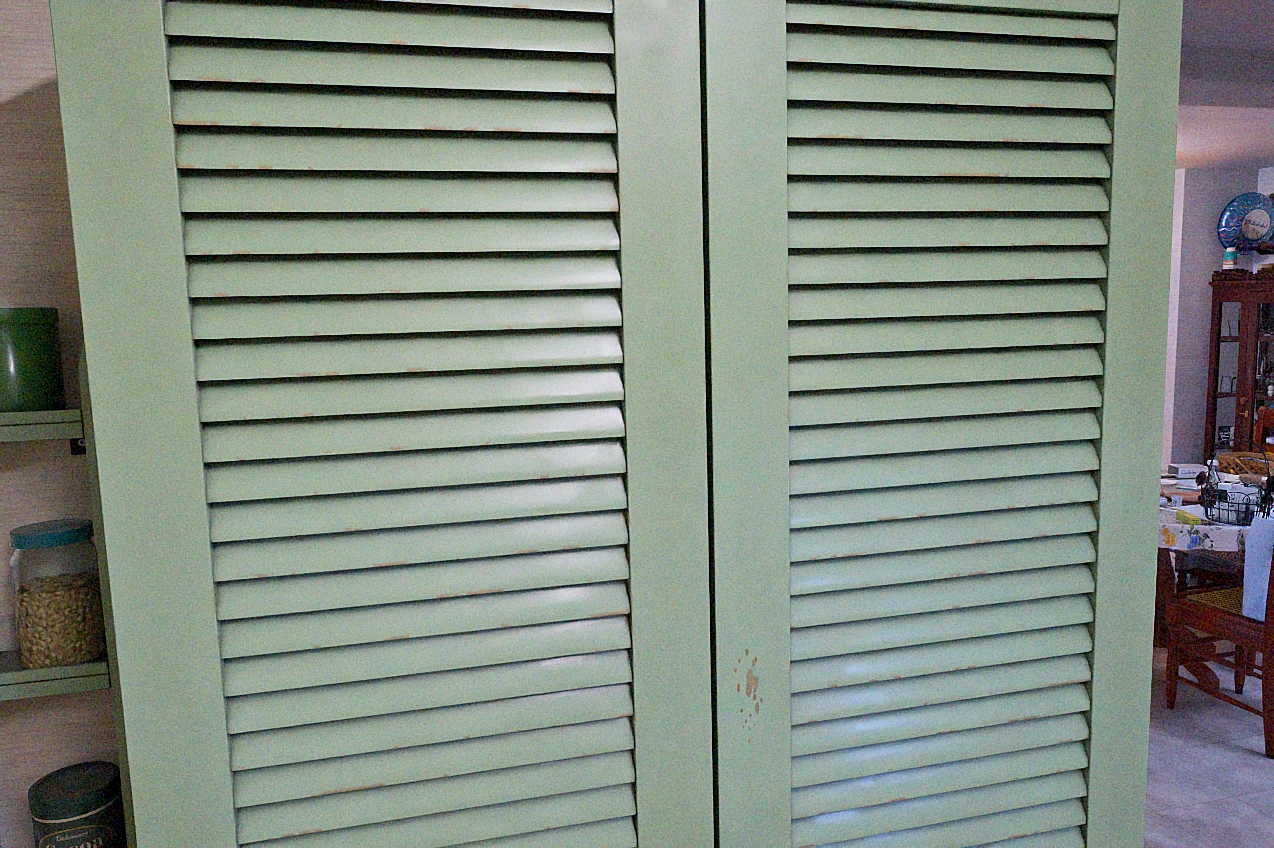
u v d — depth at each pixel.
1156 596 3.899
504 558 0.641
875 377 0.687
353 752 0.622
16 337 0.857
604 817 0.674
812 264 0.668
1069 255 0.725
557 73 0.606
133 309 0.554
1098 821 0.787
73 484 0.966
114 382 0.556
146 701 0.582
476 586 0.630
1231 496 3.391
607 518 0.655
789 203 0.654
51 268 0.937
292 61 0.567
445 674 0.639
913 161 0.677
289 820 0.618
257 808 0.618
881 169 0.669
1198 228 4.952
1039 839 0.783
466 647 0.637
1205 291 5.012
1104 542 0.754
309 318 0.585
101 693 0.997
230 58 0.558
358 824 0.629
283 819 0.618
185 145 0.557
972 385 0.719
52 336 0.890
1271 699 3.142
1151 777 3.055
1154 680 3.821
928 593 0.725
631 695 0.672
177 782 0.593
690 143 0.628
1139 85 0.711
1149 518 0.762
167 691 0.584
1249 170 4.991
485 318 0.610
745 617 0.680
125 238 0.548
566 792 0.673
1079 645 0.763
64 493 0.965
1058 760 0.774
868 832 0.733
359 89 0.585
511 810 0.661
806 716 0.706
